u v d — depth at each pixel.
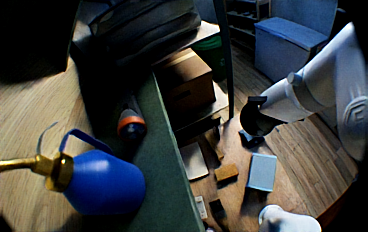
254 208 0.396
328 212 0.455
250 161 0.514
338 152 0.688
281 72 1.347
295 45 0.923
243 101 1.688
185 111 0.749
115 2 1.638
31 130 0.124
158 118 0.218
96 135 0.264
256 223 0.351
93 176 0.095
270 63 1.487
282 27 1.078
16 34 0.100
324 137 0.873
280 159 1.050
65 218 0.107
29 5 0.077
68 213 0.116
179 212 0.117
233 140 0.636
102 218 0.138
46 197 0.101
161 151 0.177
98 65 0.479
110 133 0.247
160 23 0.387
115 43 0.385
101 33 0.350
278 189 0.394
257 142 0.553
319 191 0.634
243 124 0.340
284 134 1.172
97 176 0.097
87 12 0.539
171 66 0.719
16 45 0.119
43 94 0.166
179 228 0.105
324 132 0.898
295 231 0.135
